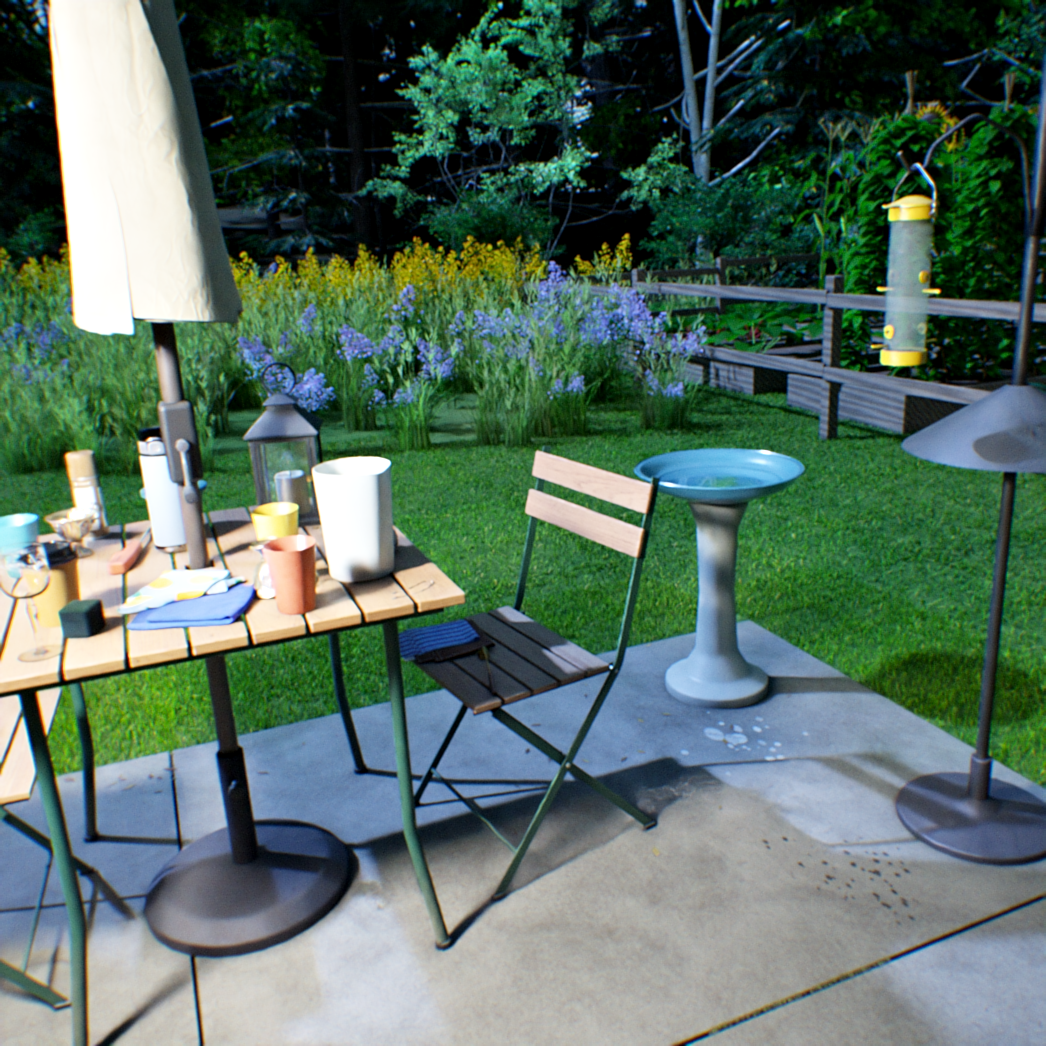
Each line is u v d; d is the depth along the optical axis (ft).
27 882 6.803
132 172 4.976
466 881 6.601
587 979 5.680
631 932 6.047
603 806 7.396
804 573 12.150
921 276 5.422
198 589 5.383
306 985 5.733
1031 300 5.923
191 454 5.671
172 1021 5.508
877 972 5.632
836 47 44.791
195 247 5.176
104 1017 5.559
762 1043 5.178
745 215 40.737
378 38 82.503
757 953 5.823
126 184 4.988
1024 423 5.855
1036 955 5.705
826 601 11.184
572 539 13.978
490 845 6.983
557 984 5.652
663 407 20.688
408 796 5.734
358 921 6.257
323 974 5.813
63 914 6.452
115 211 5.000
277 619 5.031
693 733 8.411
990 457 5.768
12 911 6.505
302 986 5.726
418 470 18.846
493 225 43.079
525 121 48.766
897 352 5.574
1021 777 7.521
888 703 8.775
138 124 4.948
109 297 5.066
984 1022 5.247
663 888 6.439
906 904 6.179
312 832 6.924
